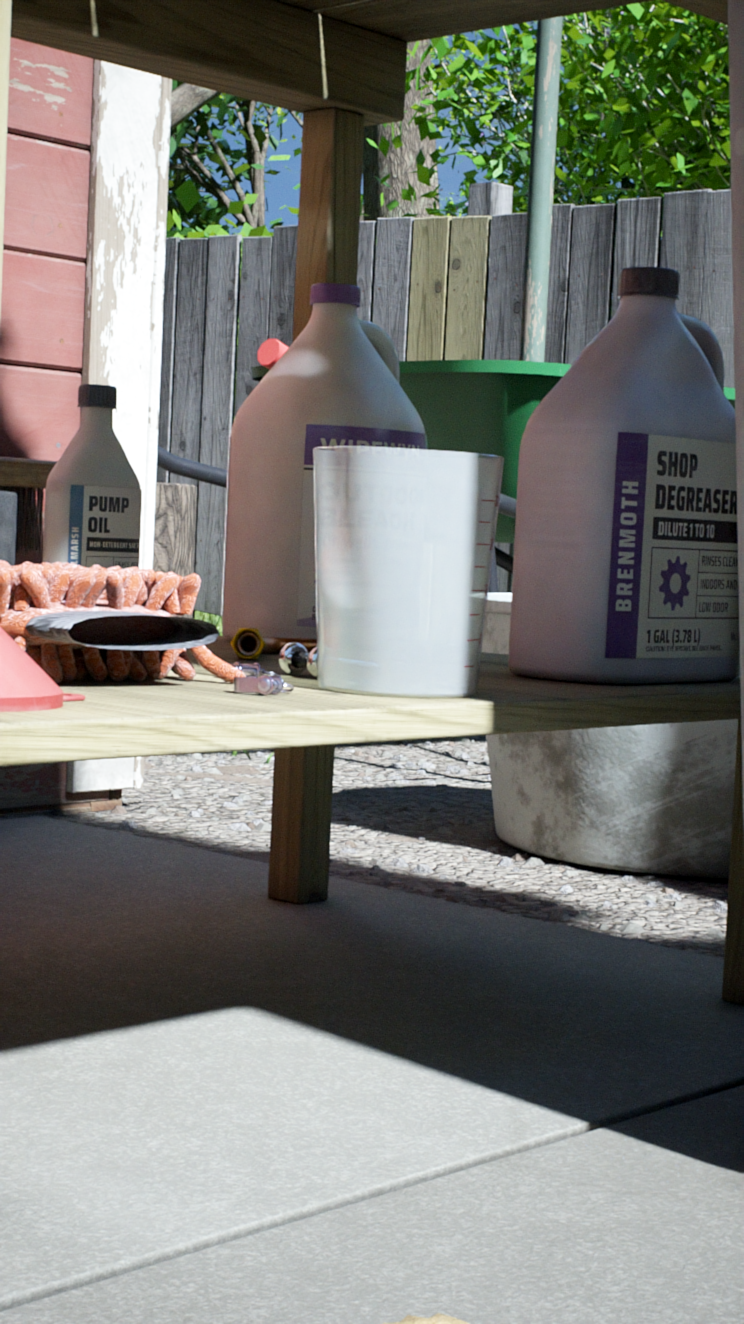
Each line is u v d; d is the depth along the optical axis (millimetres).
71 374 2319
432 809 2526
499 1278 922
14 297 2251
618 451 1373
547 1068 1290
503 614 2158
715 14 1399
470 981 1530
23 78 2237
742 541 1060
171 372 6383
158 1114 1150
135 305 2356
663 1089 1254
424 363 2794
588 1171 1084
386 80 1790
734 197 1047
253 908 1779
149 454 2389
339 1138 1121
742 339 1047
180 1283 897
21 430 2271
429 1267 931
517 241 5436
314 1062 1277
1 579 1149
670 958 1651
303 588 1614
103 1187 1020
